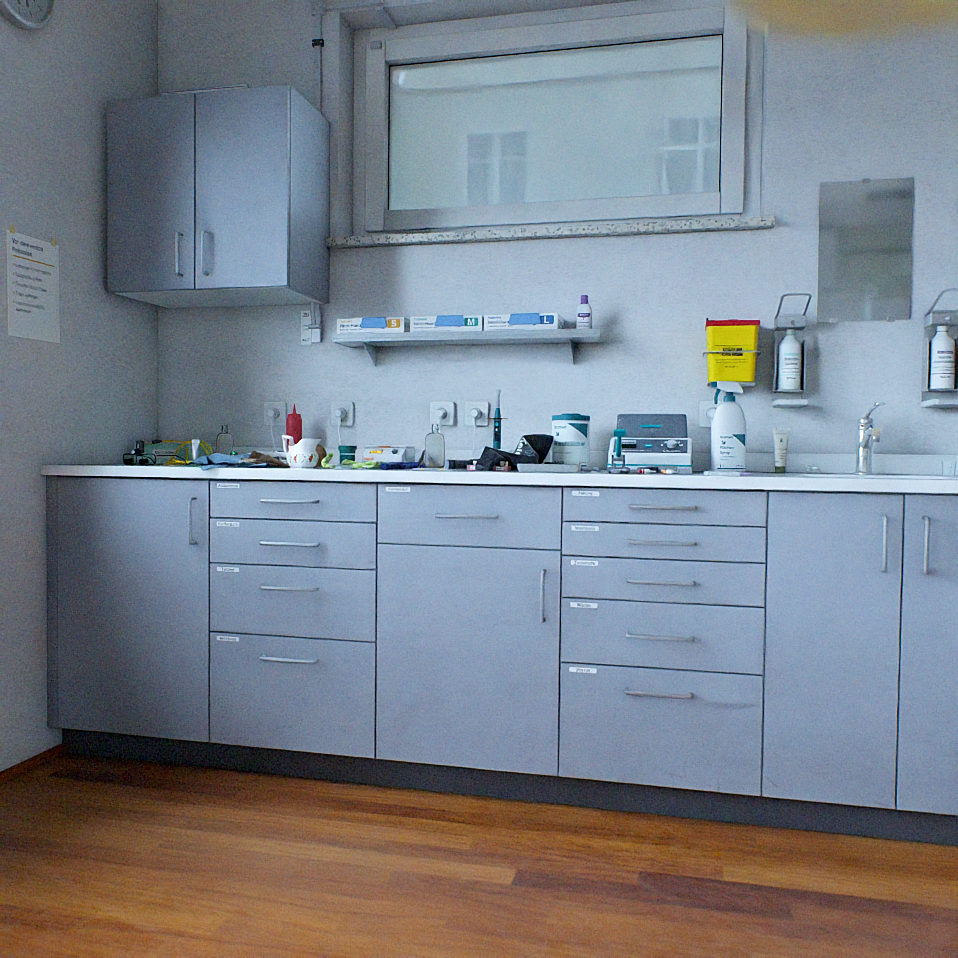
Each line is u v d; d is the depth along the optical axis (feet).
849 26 1.023
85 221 9.129
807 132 8.678
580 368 9.266
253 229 8.918
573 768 7.486
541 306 9.343
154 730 8.420
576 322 9.019
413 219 10.017
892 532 6.846
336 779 8.242
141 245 9.220
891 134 8.502
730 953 5.469
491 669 7.628
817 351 8.716
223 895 6.108
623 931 5.706
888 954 5.477
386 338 9.273
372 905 5.997
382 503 7.816
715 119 9.352
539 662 7.527
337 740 7.983
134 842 6.912
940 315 8.195
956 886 6.353
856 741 6.952
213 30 10.133
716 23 9.190
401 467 8.335
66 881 6.280
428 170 10.101
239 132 8.922
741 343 8.510
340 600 7.936
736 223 8.733
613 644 7.376
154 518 8.353
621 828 7.270
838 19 1.007
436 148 10.072
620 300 9.149
